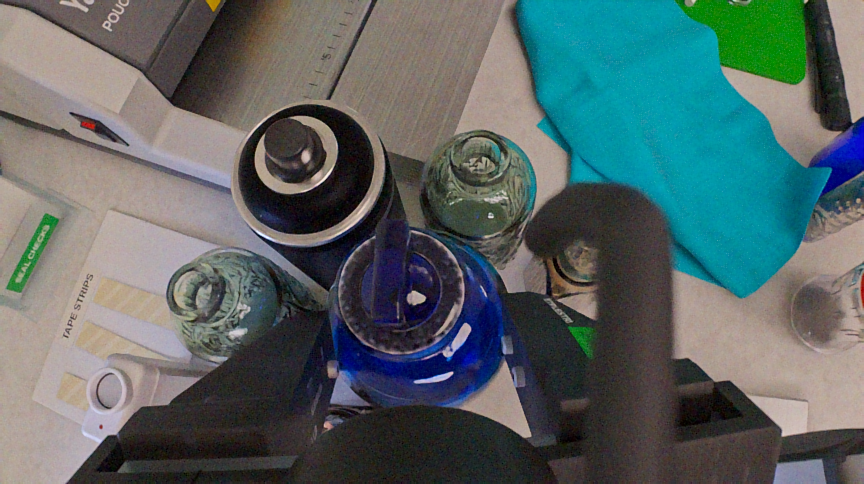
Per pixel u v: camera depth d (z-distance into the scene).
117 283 0.364
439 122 0.336
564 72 0.367
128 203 0.386
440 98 0.341
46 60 0.266
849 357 0.325
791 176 0.359
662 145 0.356
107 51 0.287
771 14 0.398
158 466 0.109
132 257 0.370
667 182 0.339
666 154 0.356
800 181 0.354
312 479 0.084
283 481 0.098
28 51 0.261
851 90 0.380
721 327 0.337
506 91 0.393
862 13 0.400
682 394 0.110
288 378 0.144
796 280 0.342
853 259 0.343
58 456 0.336
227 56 0.360
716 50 0.382
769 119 0.376
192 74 0.358
